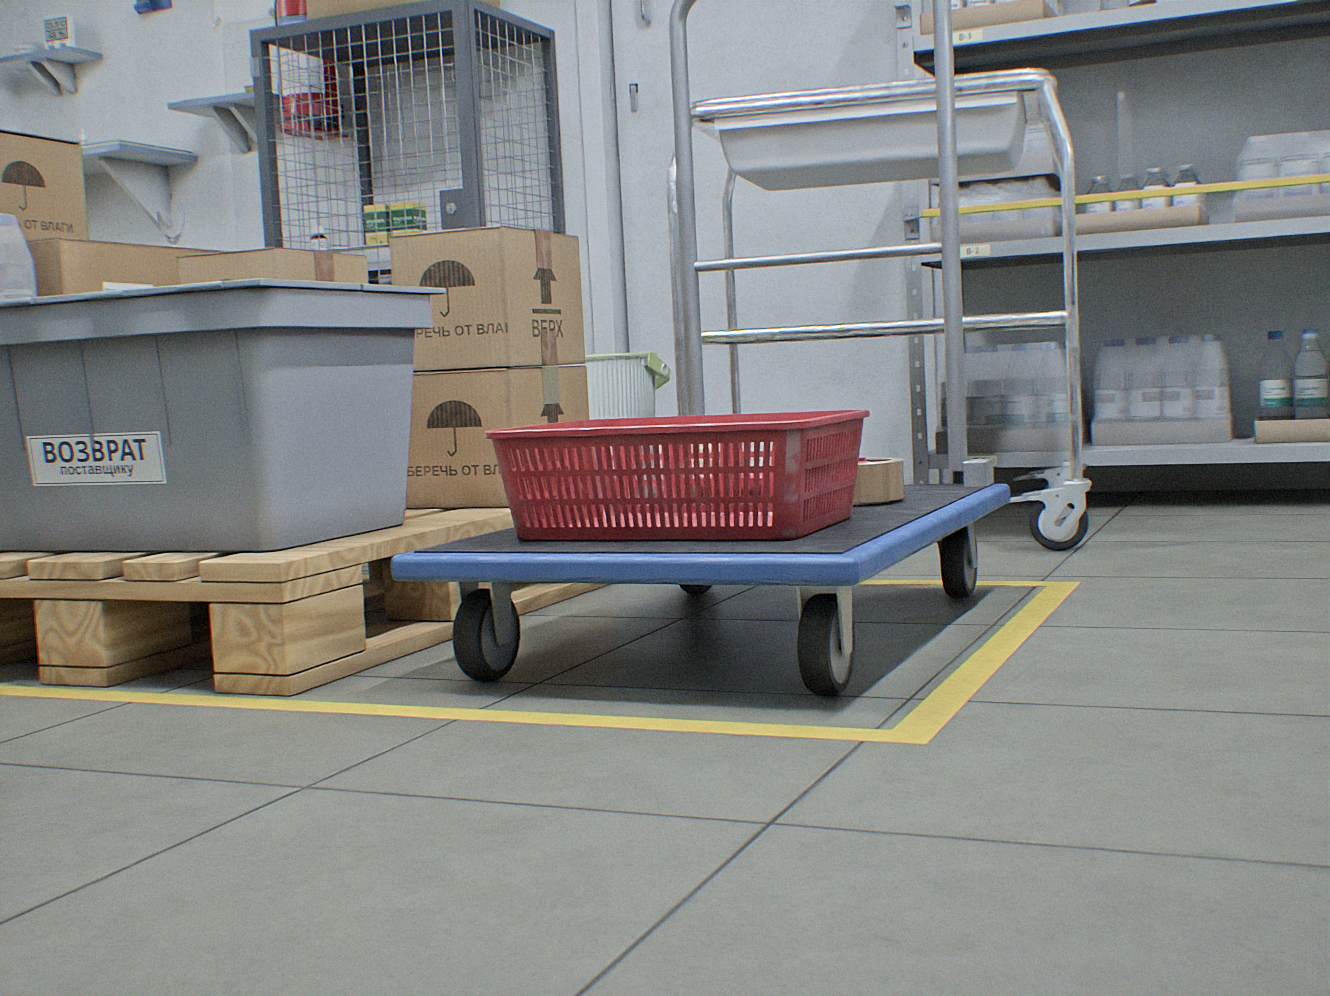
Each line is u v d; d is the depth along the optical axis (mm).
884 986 781
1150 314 3322
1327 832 988
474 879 979
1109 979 775
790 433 1458
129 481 1726
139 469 1717
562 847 1036
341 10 3609
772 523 1483
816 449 1511
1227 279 3254
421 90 3967
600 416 3221
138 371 1693
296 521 1702
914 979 787
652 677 1593
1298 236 3005
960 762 1201
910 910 886
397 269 2120
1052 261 3385
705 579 1415
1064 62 3336
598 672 1634
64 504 1772
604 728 1376
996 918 867
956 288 1997
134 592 1656
